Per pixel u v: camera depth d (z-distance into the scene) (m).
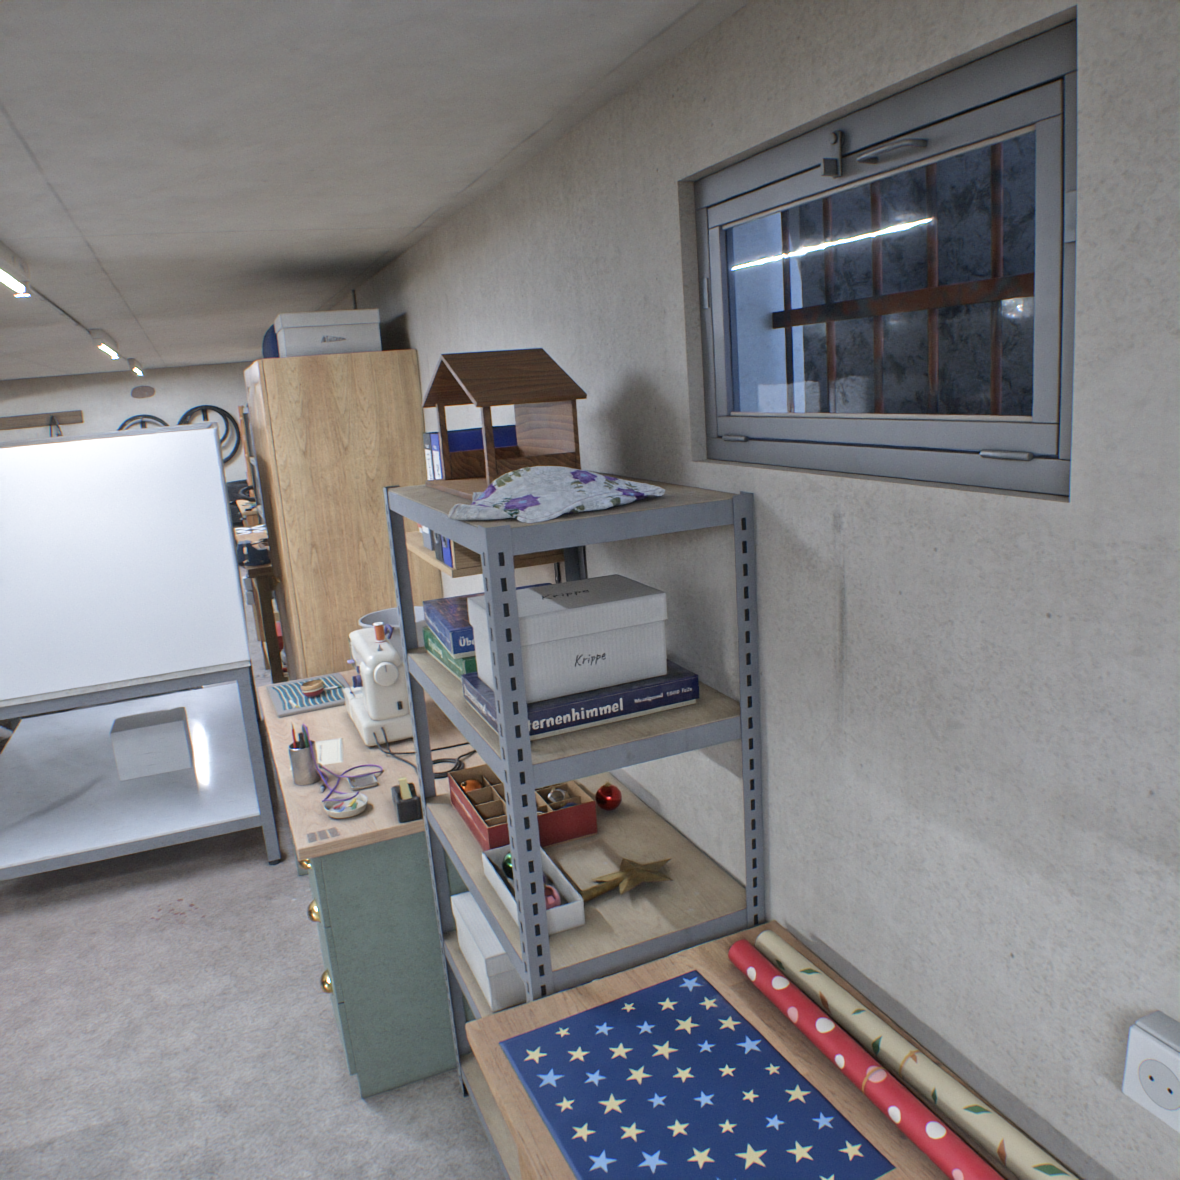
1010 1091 1.133
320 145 1.870
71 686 3.189
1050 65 0.898
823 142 1.237
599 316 1.920
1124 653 0.900
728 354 1.558
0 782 3.981
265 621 5.289
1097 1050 0.995
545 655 1.520
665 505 1.434
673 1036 1.316
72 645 3.167
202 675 3.368
